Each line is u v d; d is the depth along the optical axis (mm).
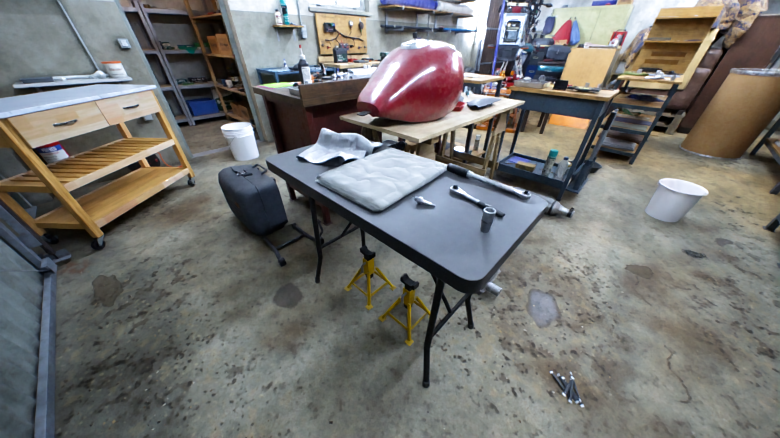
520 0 3604
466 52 5782
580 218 2038
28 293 1243
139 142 2114
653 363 1123
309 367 1098
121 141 2130
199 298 1383
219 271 1544
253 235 1828
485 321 1284
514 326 1263
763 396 1022
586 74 4060
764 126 2865
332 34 3440
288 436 907
